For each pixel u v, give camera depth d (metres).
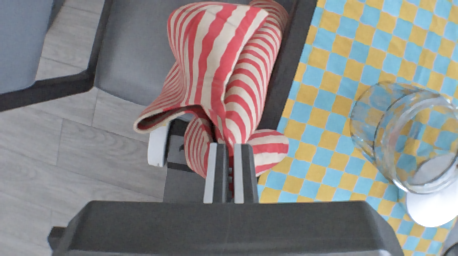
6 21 0.420
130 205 0.111
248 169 0.151
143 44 0.705
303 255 0.094
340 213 0.108
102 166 1.257
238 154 0.164
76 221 0.109
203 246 0.097
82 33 1.144
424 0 0.413
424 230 0.492
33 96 0.554
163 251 0.095
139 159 1.251
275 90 0.440
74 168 1.258
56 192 1.281
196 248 0.097
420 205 0.452
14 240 1.336
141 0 0.685
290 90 0.441
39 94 0.569
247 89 0.263
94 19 1.133
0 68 0.442
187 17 0.334
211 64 0.269
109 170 1.260
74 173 1.263
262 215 0.108
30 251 1.348
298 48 0.428
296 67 0.434
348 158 0.462
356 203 0.111
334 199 0.476
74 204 1.293
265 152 0.342
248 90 0.263
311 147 0.458
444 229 0.493
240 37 0.315
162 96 0.406
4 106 0.487
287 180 0.468
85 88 0.726
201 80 0.267
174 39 0.363
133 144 1.238
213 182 0.142
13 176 1.265
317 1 0.415
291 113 0.447
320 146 0.457
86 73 0.760
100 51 0.726
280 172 0.465
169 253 0.095
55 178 1.267
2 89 0.470
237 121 0.213
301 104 0.444
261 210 0.110
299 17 0.420
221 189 0.138
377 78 0.437
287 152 0.425
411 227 0.490
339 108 0.446
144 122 0.361
